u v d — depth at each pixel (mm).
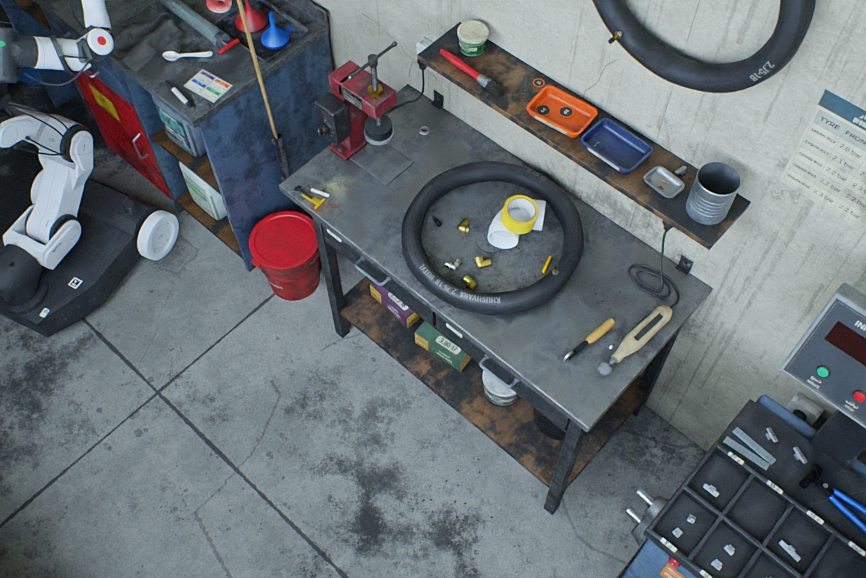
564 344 2412
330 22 3035
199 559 2953
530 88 2385
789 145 1981
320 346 3377
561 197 2599
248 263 3513
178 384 3296
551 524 3007
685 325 2724
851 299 1883
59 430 3202
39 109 4037
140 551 2968
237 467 3122
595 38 2190
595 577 2912
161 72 2901
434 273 2462
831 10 1696
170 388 3287
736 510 2139
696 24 1944
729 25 1884
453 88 2771
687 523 2123
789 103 1907
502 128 2725
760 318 2448
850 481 2175
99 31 2656
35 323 3249
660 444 3157
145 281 3538
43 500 3064
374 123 2616
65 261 3388
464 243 2592
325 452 3150
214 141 2926
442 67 2429
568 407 2313
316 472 3111
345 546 2972
